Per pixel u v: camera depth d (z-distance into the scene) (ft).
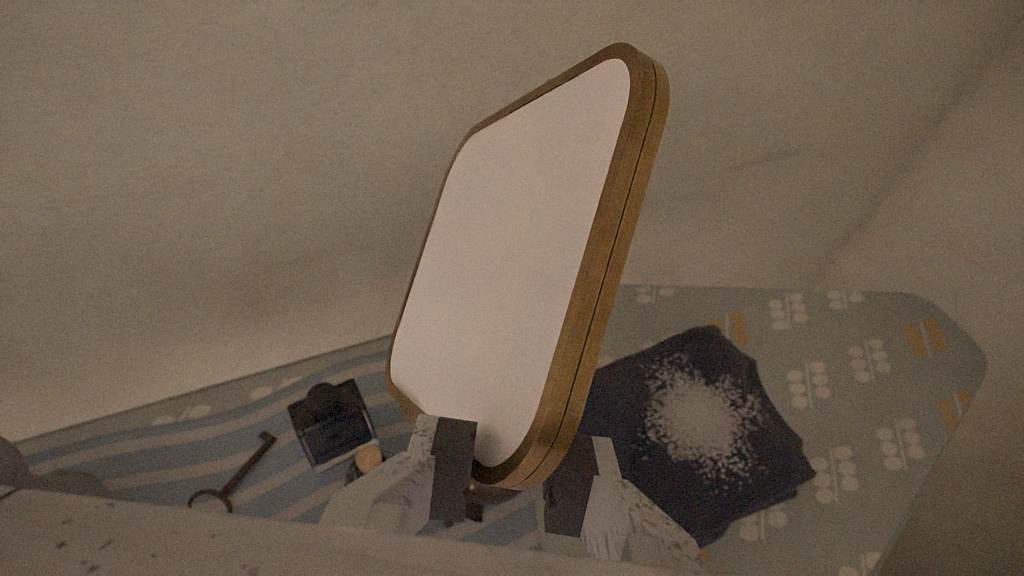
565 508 0.405
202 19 1.060
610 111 0.437
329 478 1.382
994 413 2.610
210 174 1.311
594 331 0.391
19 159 1.124
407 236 1.728
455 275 0.639
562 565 0.280
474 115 1.476
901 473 1.494
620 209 0.397
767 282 3.134
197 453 1.397
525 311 0.457
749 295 1.852
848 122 2.203
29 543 0.247
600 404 1.435
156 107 1.149
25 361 1.521
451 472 0.395
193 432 1.429
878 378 1.680
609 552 0.382
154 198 1.302
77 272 1.373
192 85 1.144
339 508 0.325
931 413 1.616
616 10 1.399
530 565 0.276
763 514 1.400
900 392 1.654
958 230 2.550
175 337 1.672
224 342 1.773
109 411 1.811
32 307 1.399
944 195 2.568
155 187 1.282
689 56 1.612
